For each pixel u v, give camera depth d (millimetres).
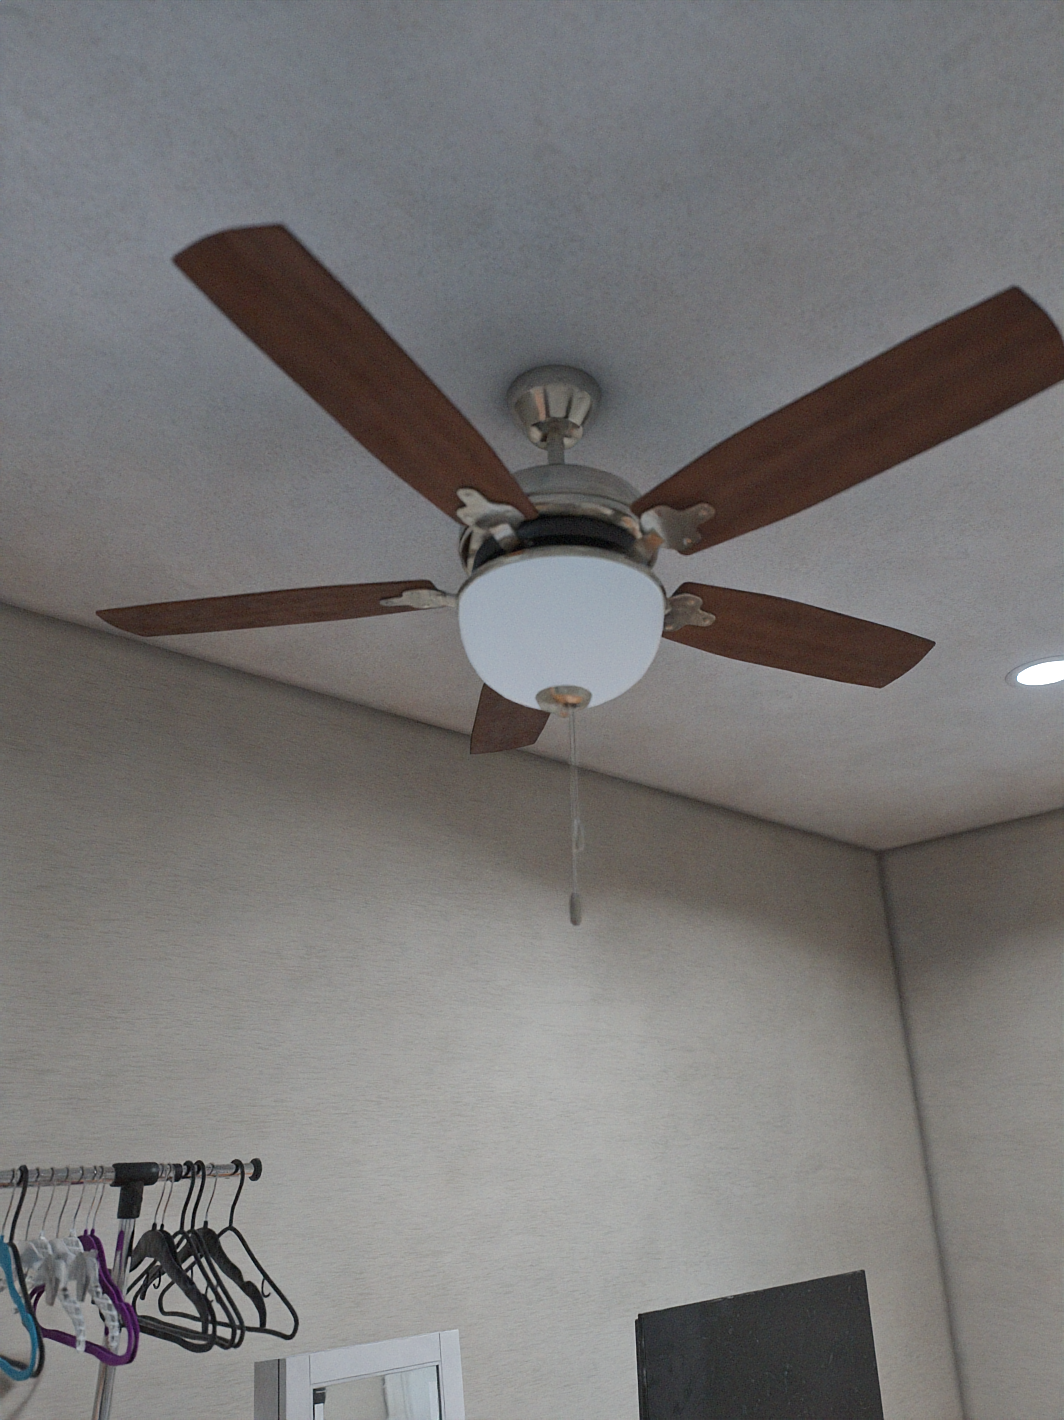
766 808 3481
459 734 2772
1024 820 3641
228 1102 2056
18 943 1890
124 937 2020
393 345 956
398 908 2469
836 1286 2716
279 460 1652
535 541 1309
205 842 2194
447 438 1095
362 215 1218
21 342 1399
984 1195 3436
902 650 1637
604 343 1423
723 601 1477
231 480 1699
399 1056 2347
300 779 2398
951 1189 3522
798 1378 2502
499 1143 2454
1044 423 1605
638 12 1005
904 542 1922
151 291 1320
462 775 2734
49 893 1953
